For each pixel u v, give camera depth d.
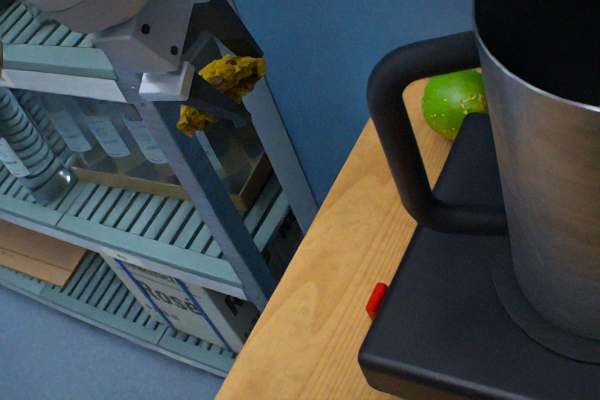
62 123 1.030
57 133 1.262
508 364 0.353
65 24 0.377
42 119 1.318
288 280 0.492
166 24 0.419
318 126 0.752
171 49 0.425
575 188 0.258
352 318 0.458
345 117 0.720
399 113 0.305
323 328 0.459
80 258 1.583
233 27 0.498
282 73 0.710
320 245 0.504
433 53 0.278
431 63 0.279
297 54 0.677
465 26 0.557
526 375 0.346
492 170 0.440
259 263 0.888
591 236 0.275
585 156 0.241
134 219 1.062
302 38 0.656
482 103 0.489
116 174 1.132
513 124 0.263
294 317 0.470
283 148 0.809
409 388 0.379
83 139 1.056
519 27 0.318
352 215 0.513
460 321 0.378
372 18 0.597
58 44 0.732
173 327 1.382
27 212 1.141
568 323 0.342
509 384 0.346
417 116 0.560
